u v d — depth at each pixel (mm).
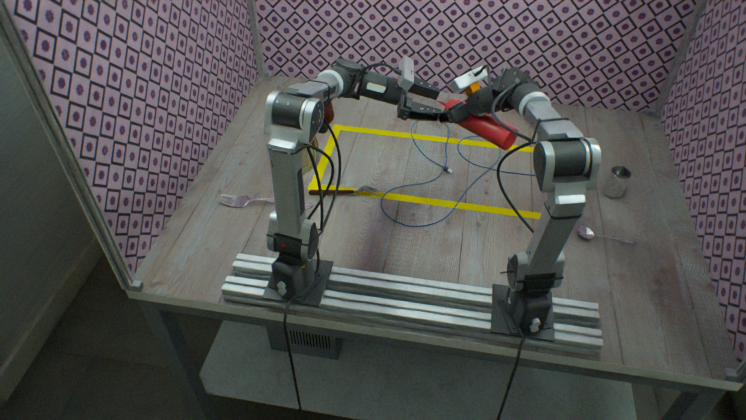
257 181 1576
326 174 1600
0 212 1847
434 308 1218
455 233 1436
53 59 985
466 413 1670
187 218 1468
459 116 1209
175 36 1383
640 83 1772
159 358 2061
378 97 1252
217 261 1363
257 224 1454
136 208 1306
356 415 1663
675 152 1648
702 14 1578
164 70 1352
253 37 1875
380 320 1228
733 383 1145
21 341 1993
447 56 1823
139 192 1310
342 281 1271
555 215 937
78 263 2260
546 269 1078
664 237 1431
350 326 1242
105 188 1179
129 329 2150
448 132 1749
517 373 1766
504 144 1210
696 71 1570
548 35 1718
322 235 1428
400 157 1658
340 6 1770
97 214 1131
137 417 1898
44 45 960
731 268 1247
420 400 1698
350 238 1421
